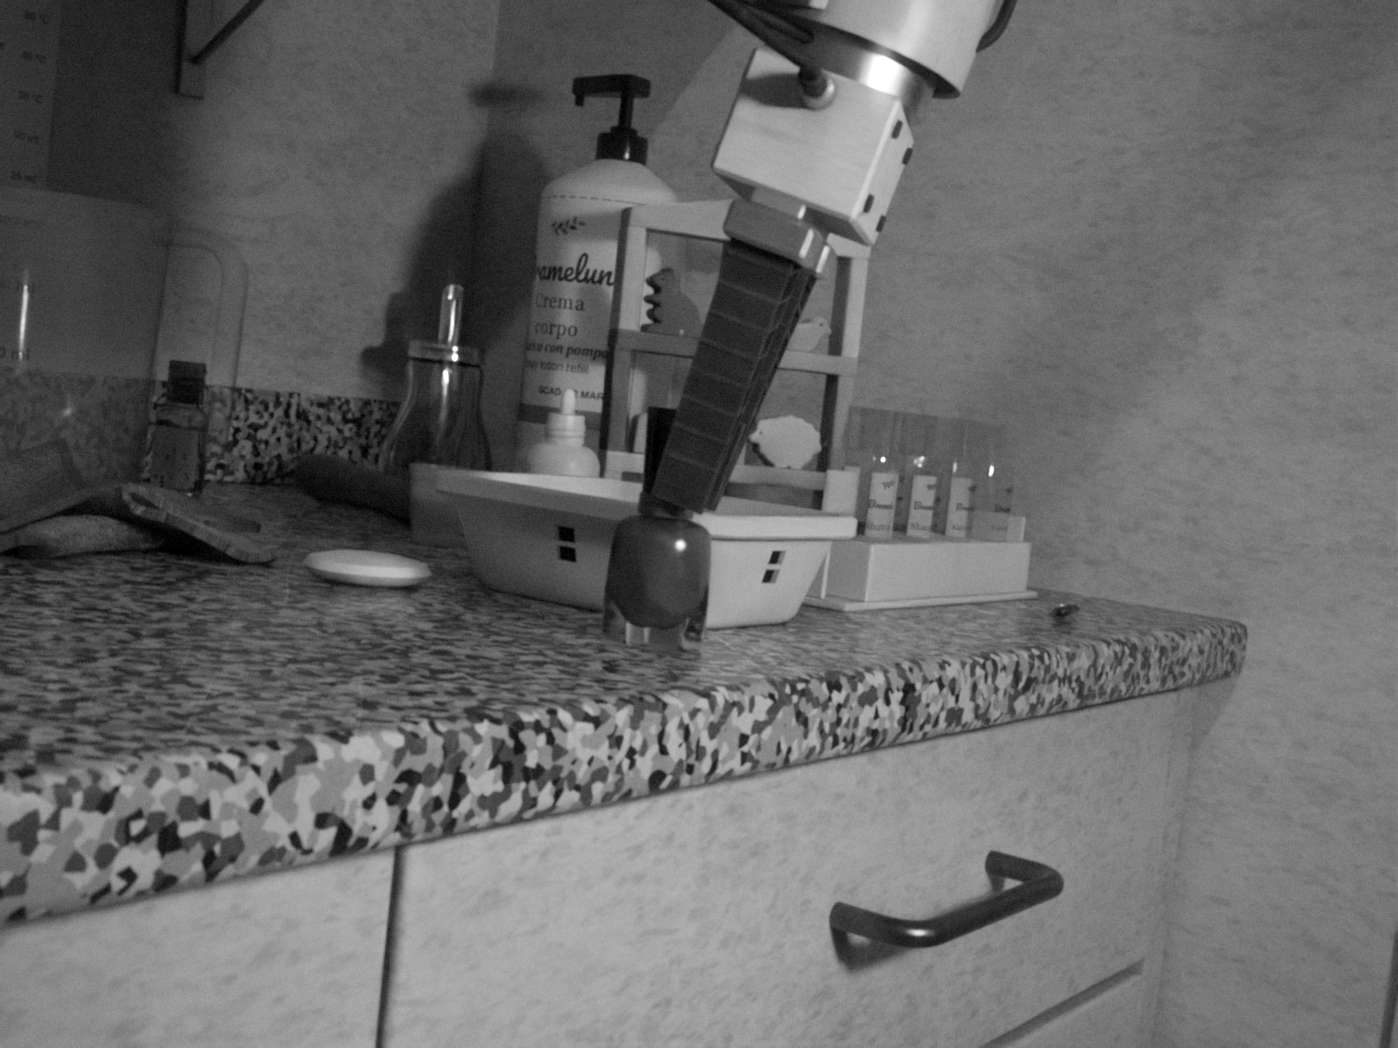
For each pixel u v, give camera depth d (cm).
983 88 102.1
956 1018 73.8
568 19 120.4
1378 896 88.8
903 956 68.9
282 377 112.4
